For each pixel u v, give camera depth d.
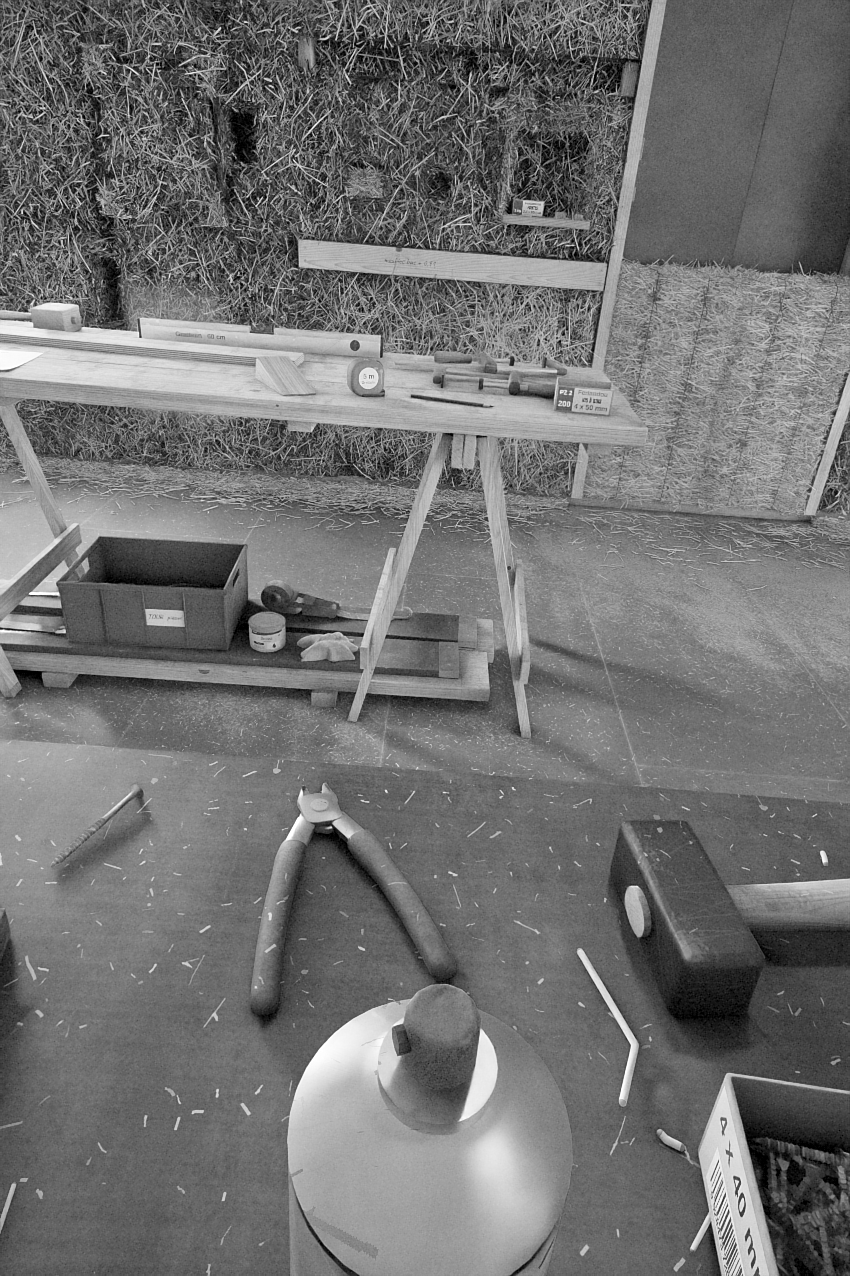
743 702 2.182
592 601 2.673
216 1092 0.352
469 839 0.499
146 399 1.575
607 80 2.852
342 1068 0.193
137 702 1.987
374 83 2.815
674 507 3.452
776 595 2.817
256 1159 0.330
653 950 0.415
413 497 3.438
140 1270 0.296
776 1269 0.264
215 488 3.385
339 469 3.496
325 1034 0.379
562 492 3.445
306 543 2.938
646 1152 0.343
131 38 2.752
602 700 2.141
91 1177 0.321
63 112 2.860
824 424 3.274
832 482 3.400
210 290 3.118
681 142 3.132
